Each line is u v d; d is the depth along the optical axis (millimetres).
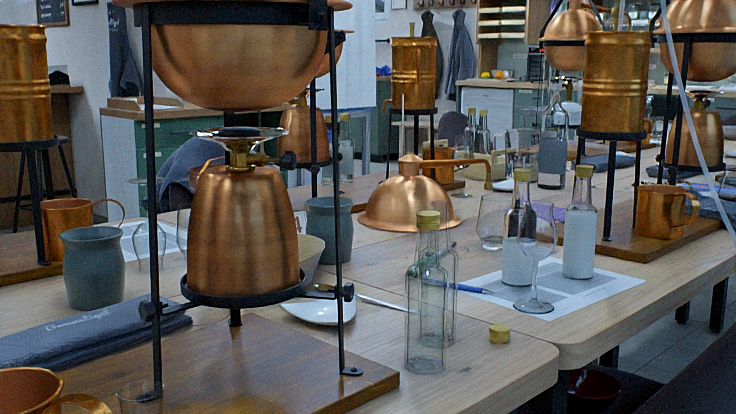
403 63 1999
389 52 7774
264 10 703
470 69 6994
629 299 1172
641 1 5787
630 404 1391
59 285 1227
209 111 3703
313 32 756
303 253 1307
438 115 7427
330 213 1331
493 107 6236
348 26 4398
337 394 798
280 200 816
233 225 786
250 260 792
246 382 826
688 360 2736
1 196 4647
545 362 932
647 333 2999
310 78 794
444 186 2064
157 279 766
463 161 1861
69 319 988
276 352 909
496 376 890
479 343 991
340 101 4438
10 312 1099
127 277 1273
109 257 1102
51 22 4854
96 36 4449
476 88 6334
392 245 1493
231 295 796
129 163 3545
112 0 738
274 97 769
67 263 1094
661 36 1731
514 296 1183
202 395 794
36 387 638
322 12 704
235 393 799
